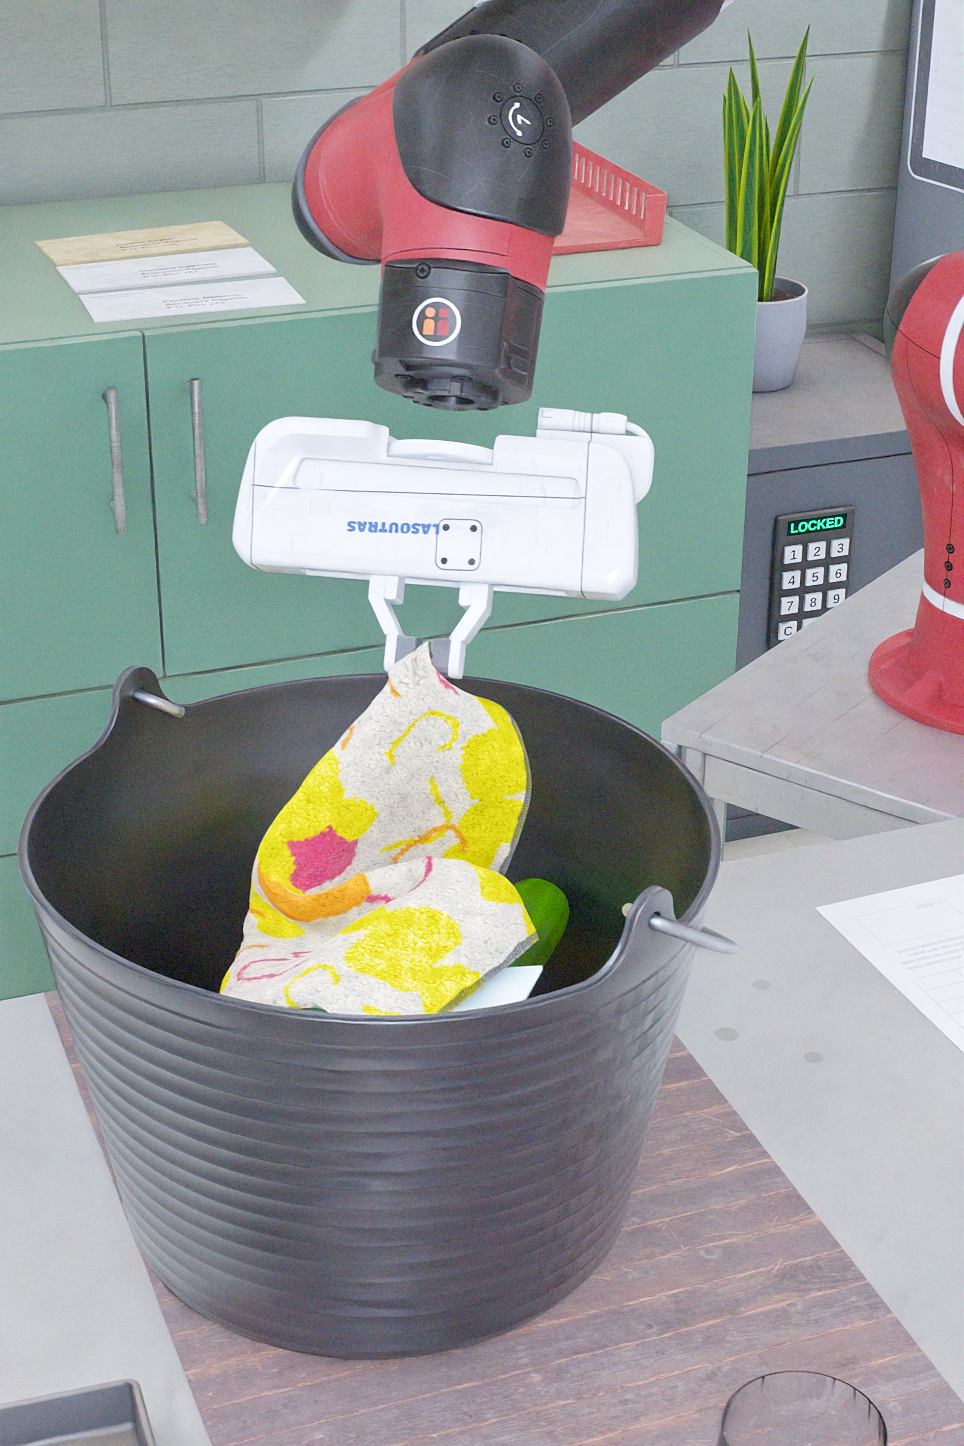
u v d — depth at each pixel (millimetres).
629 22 1333
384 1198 1027
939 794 1740
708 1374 1097
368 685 1254
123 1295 1149
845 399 3267
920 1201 1217
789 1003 1382
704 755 1835
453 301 1102
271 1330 1095
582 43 1319
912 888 1499
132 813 1209
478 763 1175
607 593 1136
